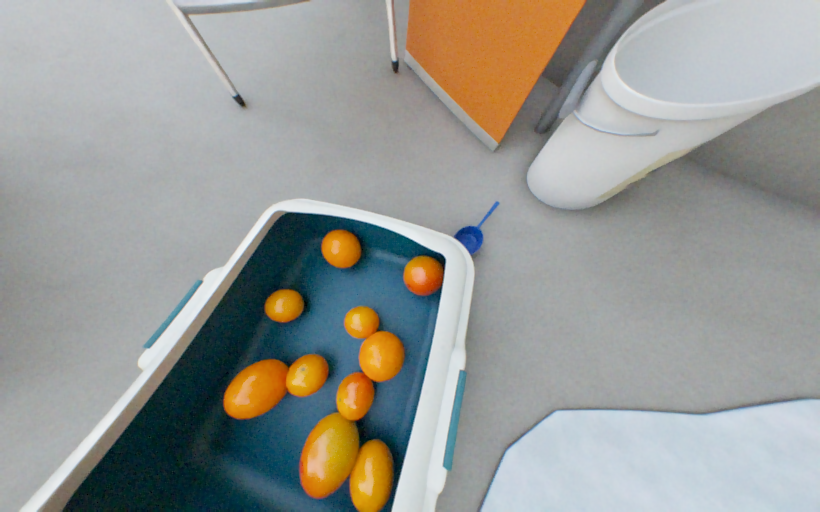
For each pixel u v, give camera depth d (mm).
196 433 309
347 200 451
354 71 592
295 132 530
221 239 435
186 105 572
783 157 372
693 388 306
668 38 321
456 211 423
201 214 459
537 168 400
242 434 314
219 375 317
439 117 517
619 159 303
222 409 325
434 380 201
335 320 360
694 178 408
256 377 269
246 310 328
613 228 388
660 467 278
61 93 581
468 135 491
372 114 536
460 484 281
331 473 228
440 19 462
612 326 333
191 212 462
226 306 299
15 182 496
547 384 311
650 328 330
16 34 640
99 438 205
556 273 366
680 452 282
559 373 315
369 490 233
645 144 282
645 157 295
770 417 293
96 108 567
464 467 286
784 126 362
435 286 306
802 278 346
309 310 370
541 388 310
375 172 473
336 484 233
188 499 269
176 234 444
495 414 302
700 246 368
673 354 319
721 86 323
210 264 417
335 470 231
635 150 290
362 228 344
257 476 296
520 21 354
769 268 352
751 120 373
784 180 379
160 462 279
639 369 314
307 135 525
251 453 306
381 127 519
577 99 308
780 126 363
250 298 329
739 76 313
